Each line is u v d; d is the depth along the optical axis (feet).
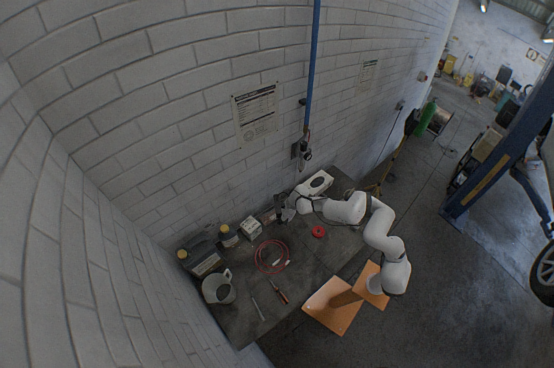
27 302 0.372
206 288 2.881
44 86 0.876
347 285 5.772
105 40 1.027
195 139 2.204
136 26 1.115
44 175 0.858
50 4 0.582
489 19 13.804
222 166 2.762
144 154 1.876
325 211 2.596
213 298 2.995
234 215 3.748
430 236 6.691
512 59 14.032
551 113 2.488
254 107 2.459
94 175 1.590
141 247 2.096
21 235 0.503
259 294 3.216
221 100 2.103
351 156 5.904
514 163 4.213
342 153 5.277
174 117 1.866
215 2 1.357
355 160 6.406
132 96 1.456
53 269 0.622
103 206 1.637
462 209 6.526
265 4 1.623
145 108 1.606
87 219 1.220
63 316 0.517
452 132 11.615
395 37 3.399
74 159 1.361
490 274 5.196
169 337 1.317
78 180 1.332
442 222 7.050
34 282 0.462
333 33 2.404
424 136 11.074
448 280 5.438
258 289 3.276
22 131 0.711
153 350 0.989
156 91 1.580
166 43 1.362
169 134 1.944
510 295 4.383
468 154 7.745
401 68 4.512
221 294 3.202
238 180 3.183
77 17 0.778
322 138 4.068
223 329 2.801
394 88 4.992
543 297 1.688
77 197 1.206
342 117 4.064
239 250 3.769
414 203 7.777
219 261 3.390
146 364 0.813
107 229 1.488
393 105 5.759
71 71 0.977
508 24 11.976
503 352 3.092
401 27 3.292
